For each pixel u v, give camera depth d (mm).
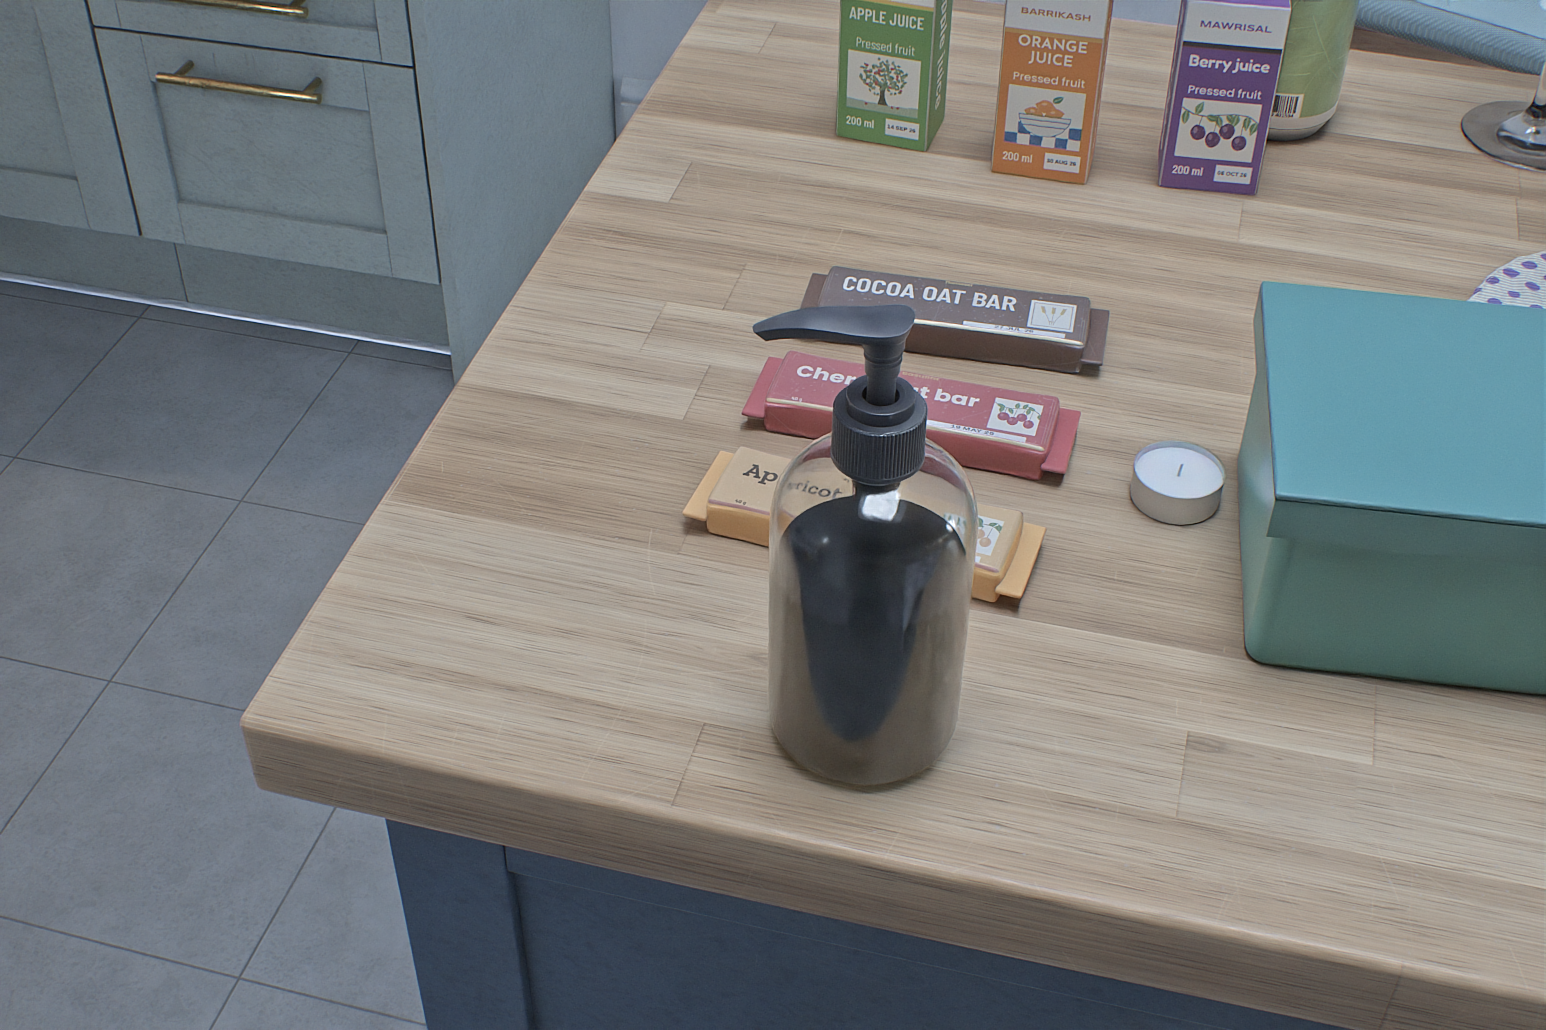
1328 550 676
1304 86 990
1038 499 792
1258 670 717
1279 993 638
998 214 960
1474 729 695
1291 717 699
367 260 2256
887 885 655
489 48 2212
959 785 673
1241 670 717
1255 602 707
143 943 1714
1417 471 668
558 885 754
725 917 727
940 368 861
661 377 854
